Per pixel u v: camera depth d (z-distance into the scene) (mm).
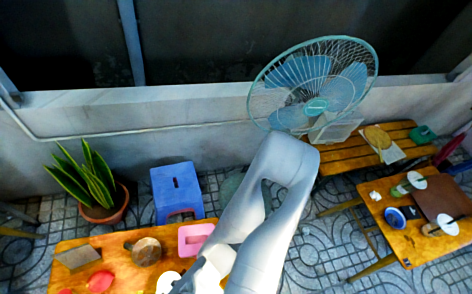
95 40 1660
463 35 2330
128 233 957
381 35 2323
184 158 1518
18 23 1459
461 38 2348
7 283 1188
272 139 414
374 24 2189
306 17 1946
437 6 2210
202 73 2133
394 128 1768
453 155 2307
